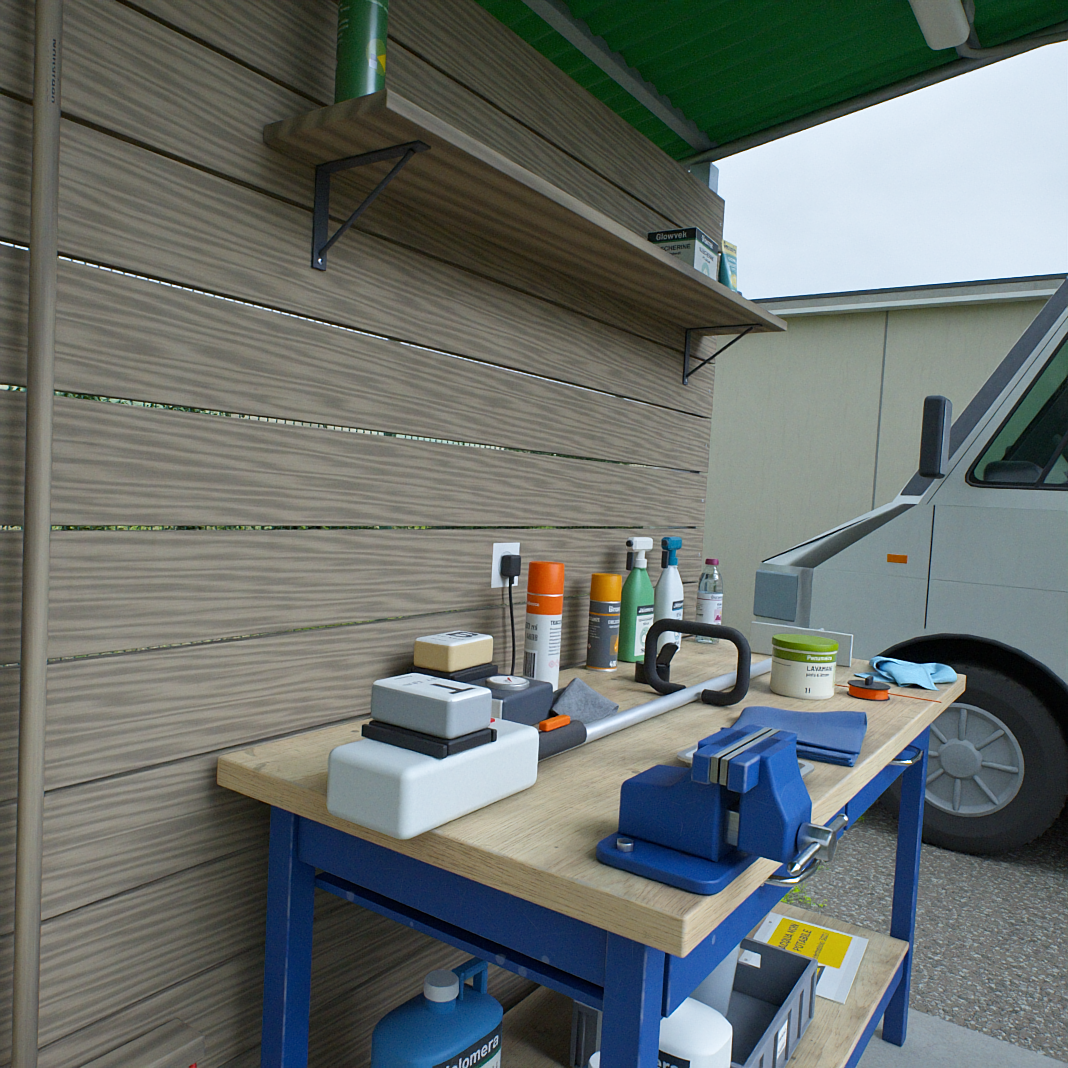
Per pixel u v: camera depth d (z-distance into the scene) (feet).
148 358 3.360
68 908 3.260
